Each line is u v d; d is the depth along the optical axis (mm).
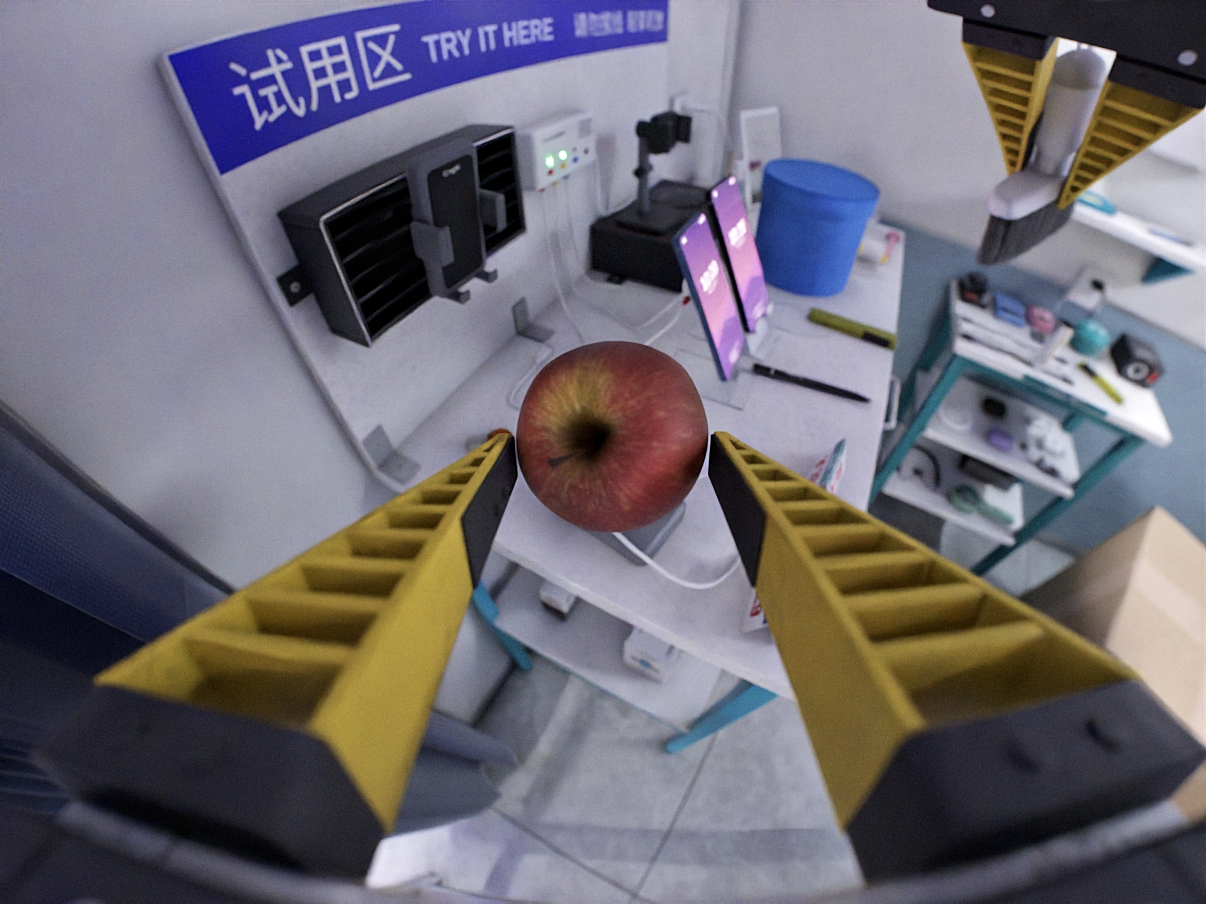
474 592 680
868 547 84
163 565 212
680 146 790
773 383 497
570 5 375
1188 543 666
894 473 1148
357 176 277
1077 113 157
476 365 515
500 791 921
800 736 976
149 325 221
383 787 52
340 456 411
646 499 126
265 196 239
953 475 1136
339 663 53
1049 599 930
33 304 159
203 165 210
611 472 124
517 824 876
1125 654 553
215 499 304
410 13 254
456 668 812
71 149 148
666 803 901
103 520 177
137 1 139
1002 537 1007
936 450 1193
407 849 830
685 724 673
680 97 688
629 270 622
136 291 206
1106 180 610
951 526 1312
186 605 215
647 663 673
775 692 320
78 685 159
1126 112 127
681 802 901
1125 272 686
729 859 817
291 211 246
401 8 247
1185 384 723
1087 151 159
